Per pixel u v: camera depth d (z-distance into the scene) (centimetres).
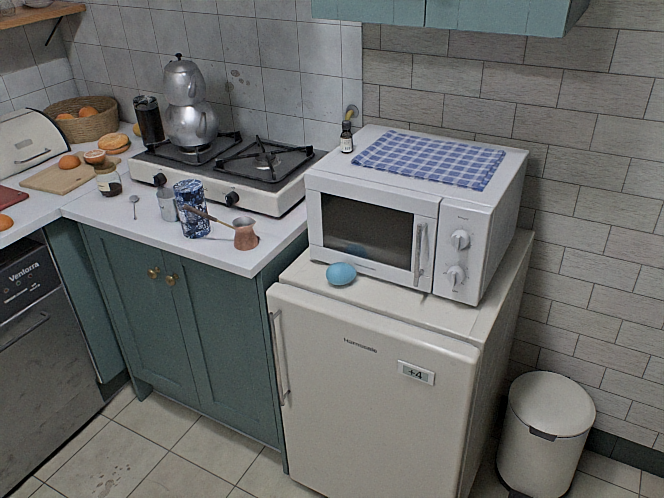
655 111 130.2
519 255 147.3
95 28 206.1
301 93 175.6
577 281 162.6
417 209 122.1
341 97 169.1
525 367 188.8
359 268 140.0
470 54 144.4
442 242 123.3
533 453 165.7
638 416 176.3
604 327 166.0
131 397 220.9
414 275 126.6
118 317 191.6
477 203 117.6
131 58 204.8
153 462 195.6
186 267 157.2
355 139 148.5
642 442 180.7
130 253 168.1
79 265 182.7
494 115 149.5
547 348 180.2
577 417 160.0
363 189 126.6
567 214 153.6
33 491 187.8
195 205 143.4
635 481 183.4
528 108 144.1
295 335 142.0
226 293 154.1
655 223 143.2
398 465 148.9
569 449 161.9
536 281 169.4
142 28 194.6
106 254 174.6
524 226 161.9
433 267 128.7
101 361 202.1
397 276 135.1
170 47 192.7
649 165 136.8
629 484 182.6
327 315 131.8
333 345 136.5
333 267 136.0
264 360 160.4
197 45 186.4
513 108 146.0
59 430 196.1
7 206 166.2
